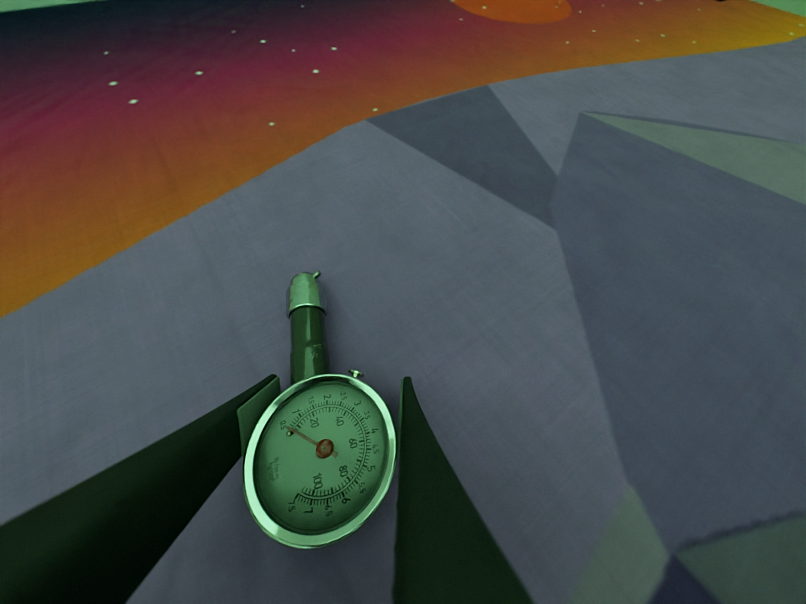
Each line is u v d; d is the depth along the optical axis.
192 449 0.071
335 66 0.279
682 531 0.106
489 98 0.262
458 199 0.192
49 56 0.262
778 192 0.212
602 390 0.131
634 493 0.112
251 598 0.092
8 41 0.273
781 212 0.201
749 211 0.200
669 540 0.105
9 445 0.110
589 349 0.141
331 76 0.269
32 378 0.122
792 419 0.129
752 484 0.115
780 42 0.374
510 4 0.398
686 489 0.113
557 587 0.097
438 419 0.122
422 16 0.359
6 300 0.139
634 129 0.247
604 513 0.108
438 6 0.380
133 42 0.284
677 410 0.128
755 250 0.181
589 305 0.154
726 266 0.173
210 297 0.146
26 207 0.170
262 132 0.219
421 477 0.060
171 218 0.171
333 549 0.099
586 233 0.181
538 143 0.230
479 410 0.124
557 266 0.167
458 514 0.051
